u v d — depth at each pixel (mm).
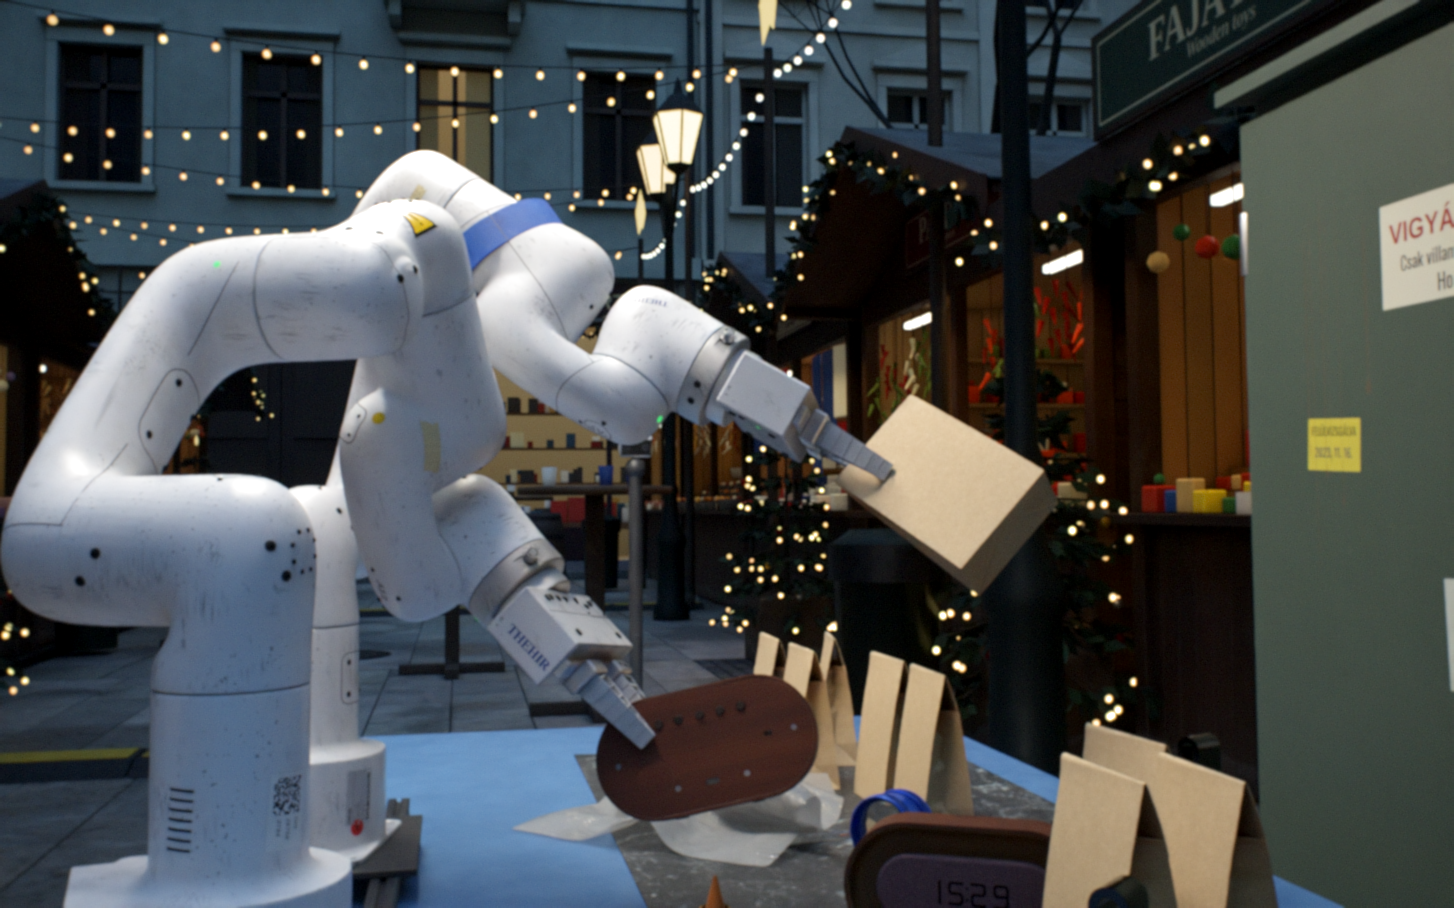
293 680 691
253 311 813
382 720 6343
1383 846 1099
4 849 3985
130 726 6237
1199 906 729
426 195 1033
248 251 823
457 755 1579
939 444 979
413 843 1061
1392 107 1090
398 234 841
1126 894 608
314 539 708
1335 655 1160
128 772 5090
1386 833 1096
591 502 6512
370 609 12577
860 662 5195
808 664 1371
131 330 793
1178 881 754
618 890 1018
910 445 994
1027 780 1408
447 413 924
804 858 1098
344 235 820
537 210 1044
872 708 1327
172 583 672
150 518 680
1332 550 1165
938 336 6176
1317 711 1184
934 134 6229
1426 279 1051
